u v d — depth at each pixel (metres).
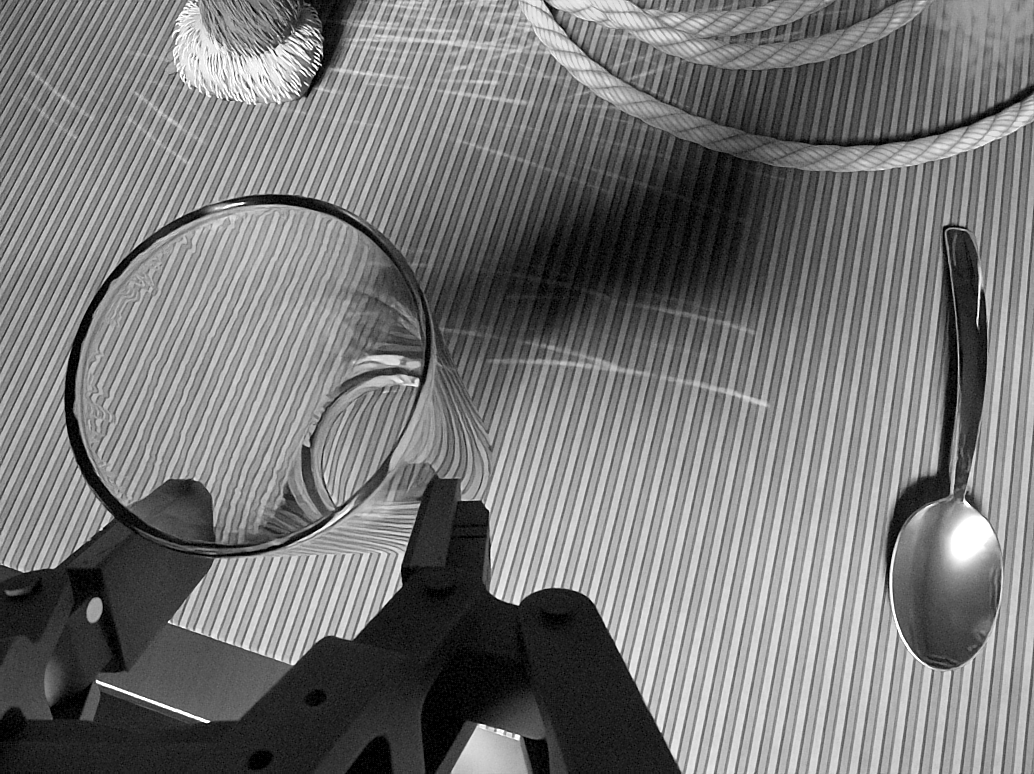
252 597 0.223
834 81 0.264
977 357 0.213
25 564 0.230
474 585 0.103
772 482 0.223
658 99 0.267
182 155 0.273
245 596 0.223
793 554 0.216
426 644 0.090
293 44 0.247
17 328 0.256
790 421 0.228
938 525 0.209
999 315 0.234
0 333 0.256
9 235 0.268
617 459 0.228
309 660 0.080
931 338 0.233
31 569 0.230
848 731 0.201
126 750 0.074
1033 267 0.238
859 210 0.248
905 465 0.222
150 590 0.125
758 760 0.200
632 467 0.227
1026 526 0.214
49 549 0.231
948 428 0.224
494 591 0.219
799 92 0.264
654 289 0.244
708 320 0.240
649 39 0.261
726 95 0.265
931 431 0.224
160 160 0.273
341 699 0.074
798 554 0.216
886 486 0.220
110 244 0.263
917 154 0.243
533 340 0.242
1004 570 0.211
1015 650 0.204
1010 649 0.204
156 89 0.283
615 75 0.271
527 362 0.240
